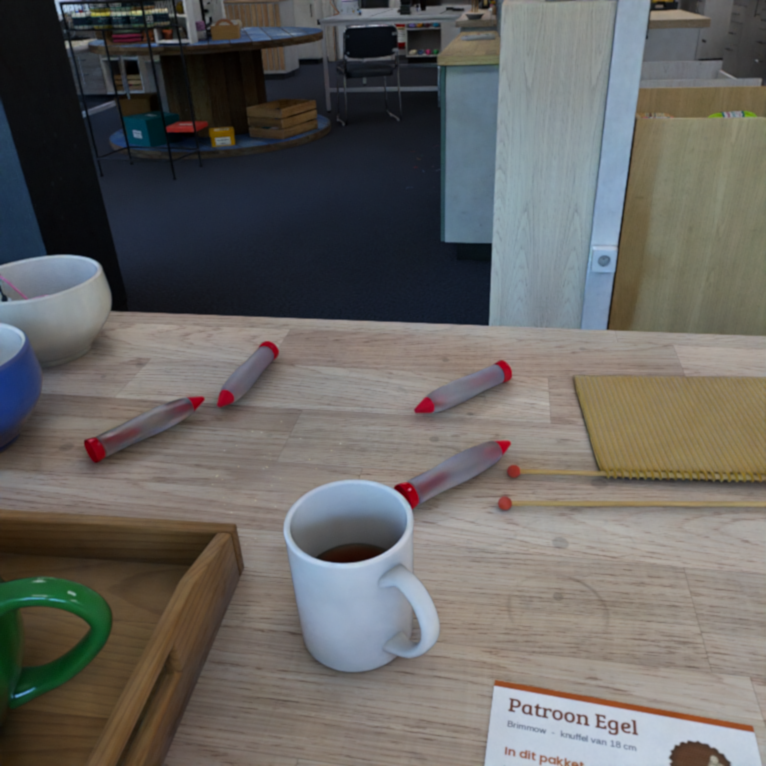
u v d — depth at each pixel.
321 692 0.433
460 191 2.991
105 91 7.749
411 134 5.667
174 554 0.515
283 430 0.686
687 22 3.273
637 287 2.296
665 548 0.529
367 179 4.474
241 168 4.862
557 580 0.505
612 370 0.763
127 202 4.210
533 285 2.272
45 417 0.723
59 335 0.774
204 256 3.333
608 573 0.509
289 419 0.702
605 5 1.849
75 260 0.863
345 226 3.653
